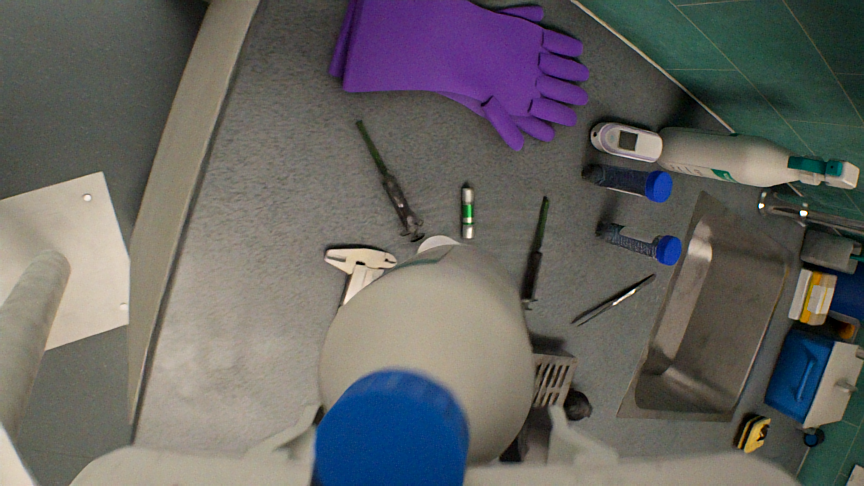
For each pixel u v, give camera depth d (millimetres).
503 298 176
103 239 1202
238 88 445
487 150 584
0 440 407
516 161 606
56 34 1055
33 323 783
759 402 1116
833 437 1381
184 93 905
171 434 483
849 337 1264
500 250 624
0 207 1066
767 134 755
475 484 133
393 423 110
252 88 451
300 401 543
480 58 531
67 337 1203
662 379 1139
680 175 762
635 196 720
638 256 753
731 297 1110
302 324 525
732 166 611
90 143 1150
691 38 567
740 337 1072
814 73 510
